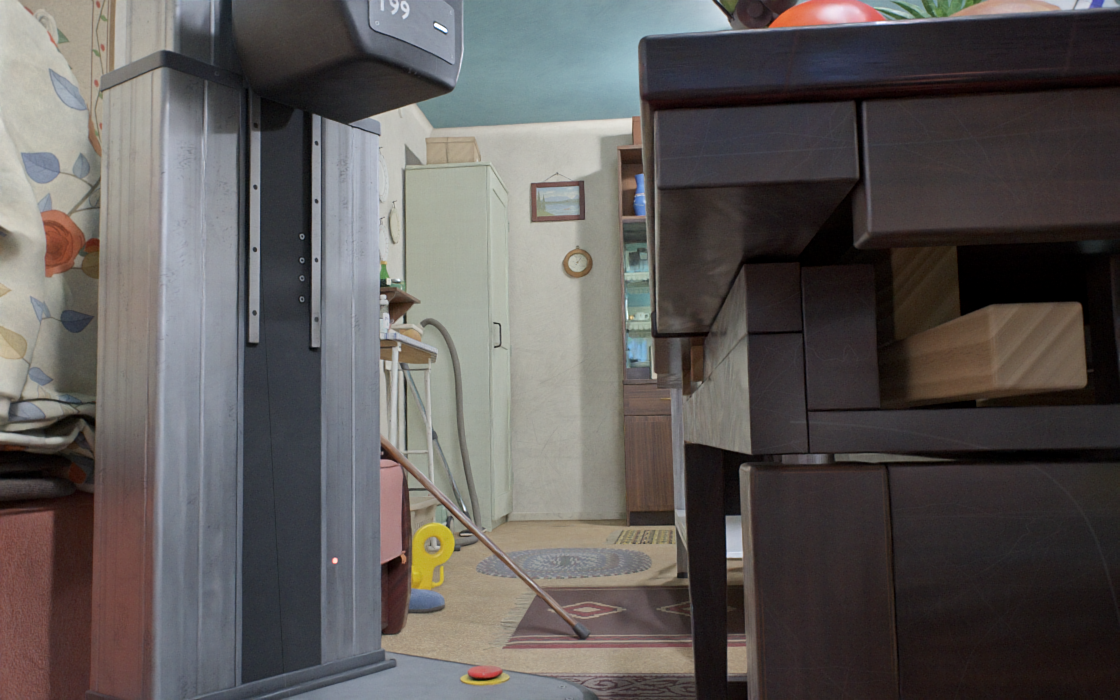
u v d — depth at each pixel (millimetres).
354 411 999
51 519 1022
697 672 1276
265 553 898
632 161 5716
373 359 1025
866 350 375
